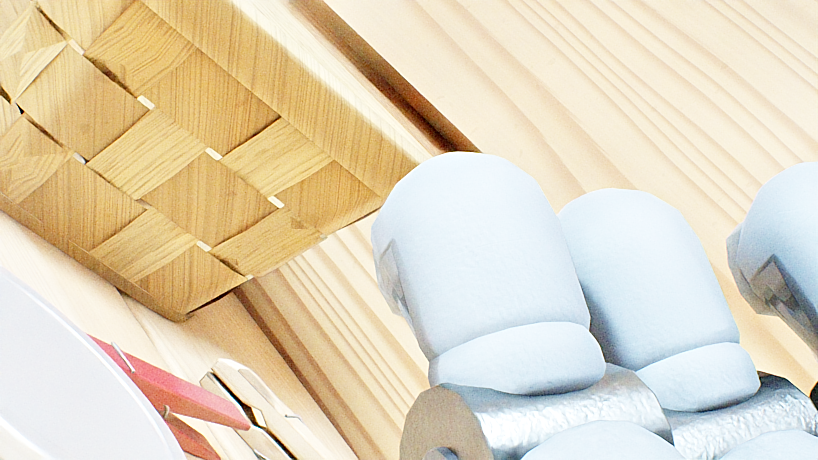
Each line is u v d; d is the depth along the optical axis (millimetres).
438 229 96
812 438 101
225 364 444
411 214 97
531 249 96
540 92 556
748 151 498
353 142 458
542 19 571
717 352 105
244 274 484
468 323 94
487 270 95
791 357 459
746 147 499
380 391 539
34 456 241
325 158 461
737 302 477
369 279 563
